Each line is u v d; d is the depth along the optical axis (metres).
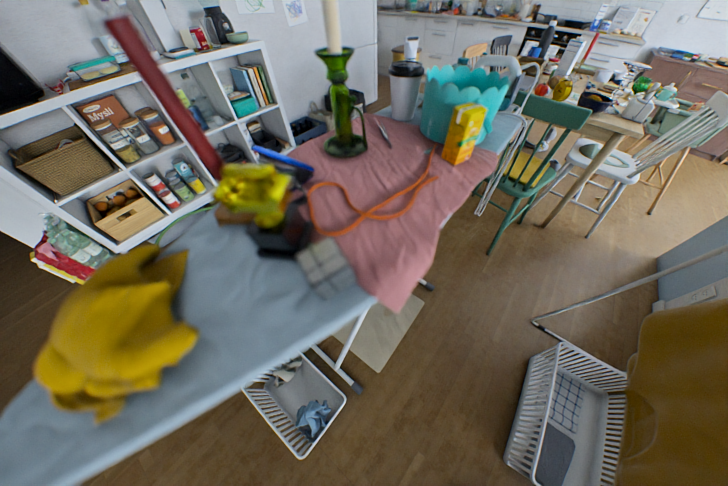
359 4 2.017
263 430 0.827
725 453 0.224
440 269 1.290
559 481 0.683
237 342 0.236
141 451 0.764
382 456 0.776
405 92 0.519
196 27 1.004
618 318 1.068
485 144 0.499
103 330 0.179
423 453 0.778
